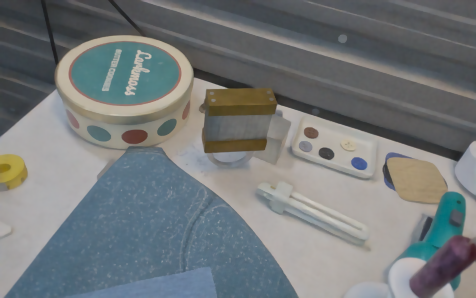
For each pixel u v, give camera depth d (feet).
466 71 1.907
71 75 1.817
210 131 1.611
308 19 1.956
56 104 2.009
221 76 2.363
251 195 1.758
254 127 1.644
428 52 1.855
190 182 1.706
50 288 1.270
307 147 1.995
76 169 1.739
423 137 2.159
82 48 1.974
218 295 1.362
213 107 1.499
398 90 2.024
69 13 2.429
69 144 1.834
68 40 2.640
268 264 1.480
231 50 2.202
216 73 2.346
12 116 3.463
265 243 1.597
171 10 2.166
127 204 1.565
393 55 1.976
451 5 1.682
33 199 1.607
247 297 1.370
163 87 1.842
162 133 1.863
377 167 1.984
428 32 1.787
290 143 2.026
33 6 2.490
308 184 1.846
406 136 2.265
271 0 1.931
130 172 1.652
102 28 2.419
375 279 1.550
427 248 1.419
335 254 1.604
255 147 1.717
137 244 1.461
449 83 1.945
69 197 1.634
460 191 1.941
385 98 2.076
